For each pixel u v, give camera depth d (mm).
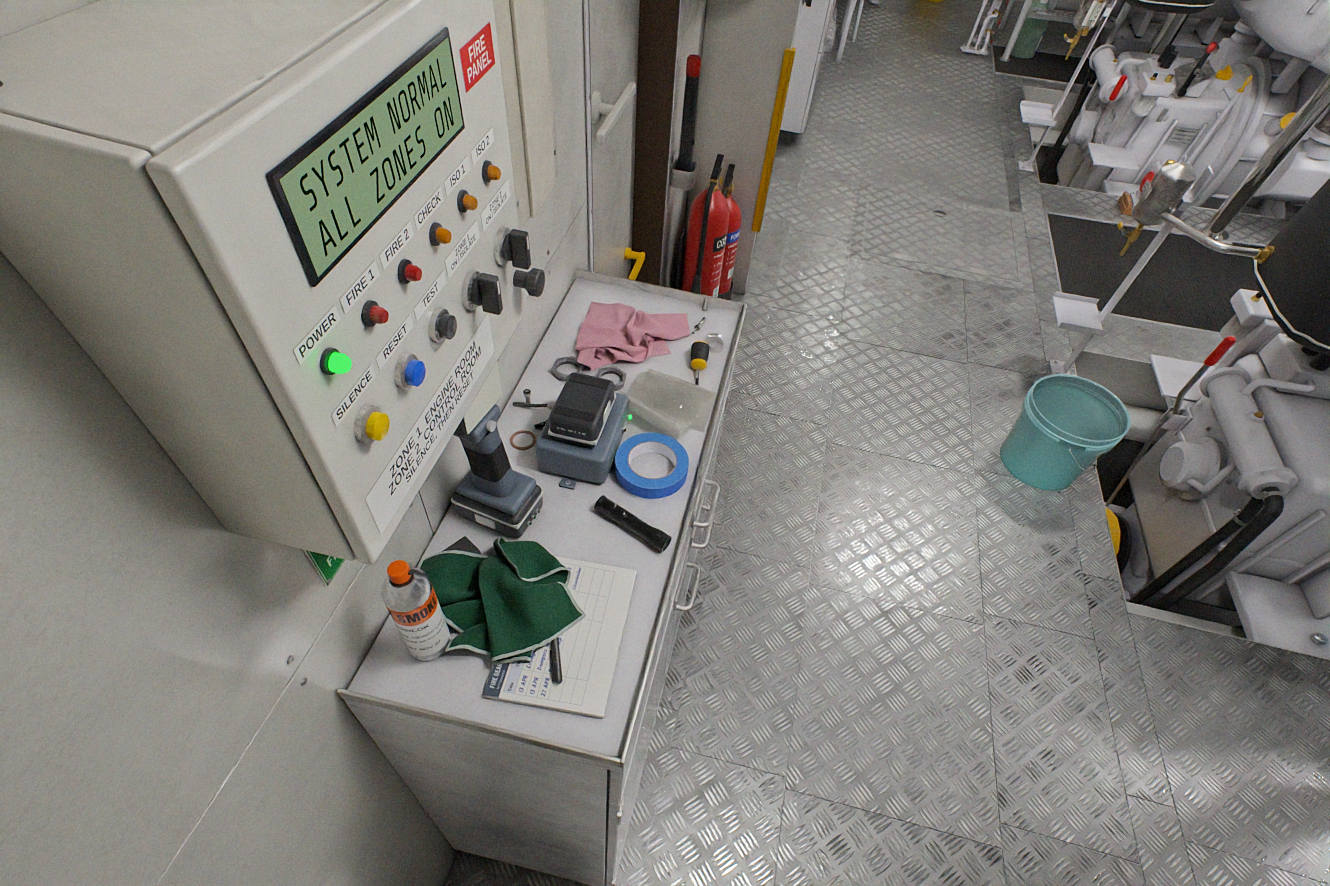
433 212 561
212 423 481
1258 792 1850
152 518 530
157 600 554
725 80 2366
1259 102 3734
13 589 447
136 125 348
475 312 682
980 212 3592
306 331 441
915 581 2150
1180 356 2973
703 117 2470
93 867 568
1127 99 3833
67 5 410
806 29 3473
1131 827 1761
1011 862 1682
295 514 556
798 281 3084
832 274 3141
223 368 432
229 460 514
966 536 2277
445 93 536
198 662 614
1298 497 2116
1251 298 2438
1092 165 4059
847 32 4514
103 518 492
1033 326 3024
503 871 1571
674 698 1849
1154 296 3246
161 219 353
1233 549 2198
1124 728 1918
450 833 1407
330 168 426
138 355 441
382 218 495
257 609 673
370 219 475
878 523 2278
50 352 433
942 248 3352
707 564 2120
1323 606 2262
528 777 968
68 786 524
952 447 2526
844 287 3086
